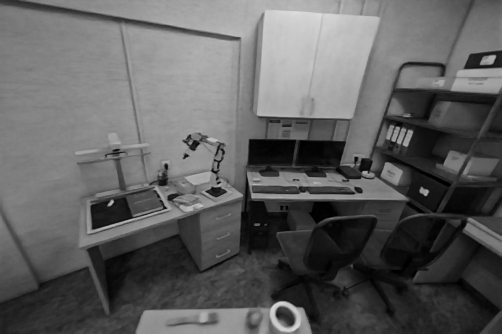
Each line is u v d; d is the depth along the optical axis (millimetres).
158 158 1984
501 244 1388
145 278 1900
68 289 1776
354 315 1665
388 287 1908
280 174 2324
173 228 2386
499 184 1617
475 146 1451
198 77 1910
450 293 1876
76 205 1744
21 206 1544
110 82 1564
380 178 2375
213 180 1799
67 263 1878
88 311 1617
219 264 2074
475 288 1848
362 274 2029
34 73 1330
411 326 1605
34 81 1343
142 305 1675
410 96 2243
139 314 1611
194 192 1864
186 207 1605
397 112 2311
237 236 2054
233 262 2103
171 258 2120
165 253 2177
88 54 1438
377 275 1869
